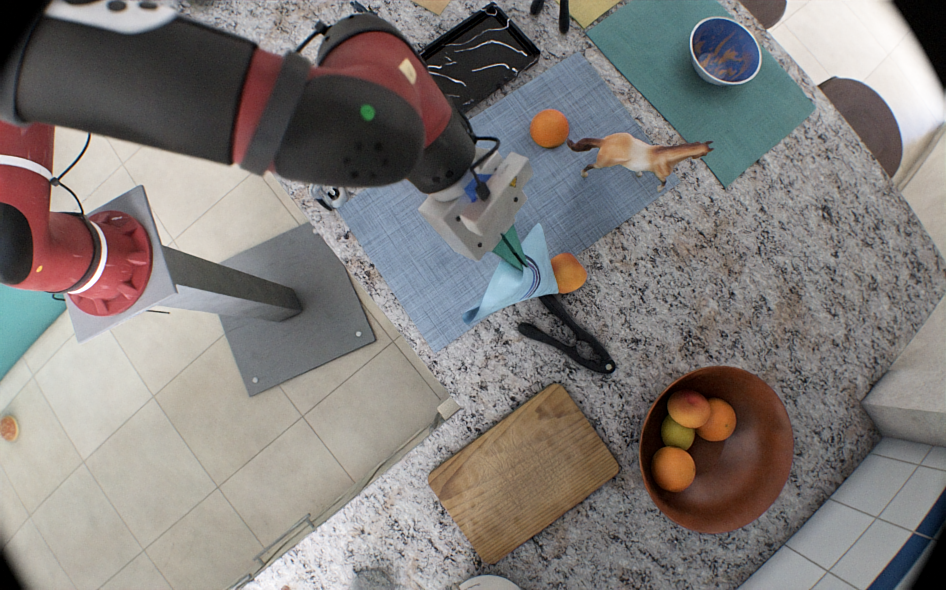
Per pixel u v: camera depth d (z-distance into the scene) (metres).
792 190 0.860
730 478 0.788
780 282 0.845
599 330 0.840
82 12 0.215
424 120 0.422
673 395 0.774
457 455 0.808
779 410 0.735
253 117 0.270
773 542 0.804
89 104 0.236
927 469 0.661
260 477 1.702
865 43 1.837
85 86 0.228
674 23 0.887
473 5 0.896
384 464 1.524
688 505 0.768
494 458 0.807
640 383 0.832
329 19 0.896
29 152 0.504
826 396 0.826
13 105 0.221
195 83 0.247
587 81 0.878
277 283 1.603
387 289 0.849
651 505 0.813
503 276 0.630
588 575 0.804
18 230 0.505
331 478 1.700
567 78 0.879
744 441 0.795
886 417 0.779
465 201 0.508
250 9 0.900
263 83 0.264
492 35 0.872
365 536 0.813
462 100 0.861
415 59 0.403
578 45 0.887
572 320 0.824
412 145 0.326
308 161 0.299
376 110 0.300
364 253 0.855
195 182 1.799
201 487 1.699
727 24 0.826
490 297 0.644
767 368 0.832
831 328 0.837
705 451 0.814
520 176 0.467
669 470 0.726
